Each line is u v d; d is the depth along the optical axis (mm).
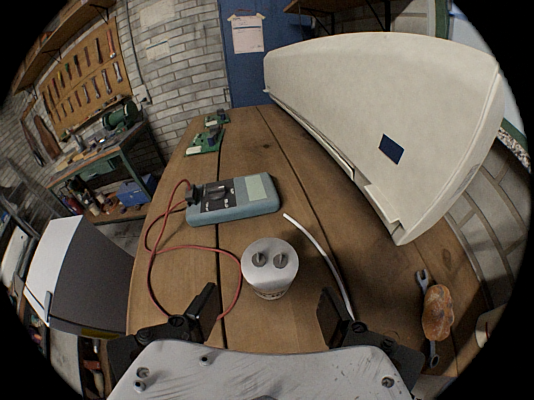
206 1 524
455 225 178
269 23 474
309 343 124
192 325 65
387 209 143
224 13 405
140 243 234
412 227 120
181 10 531
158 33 618
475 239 113
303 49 246
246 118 614
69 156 822
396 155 123
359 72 135
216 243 238
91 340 343
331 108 224
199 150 426
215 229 256
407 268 162
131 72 768
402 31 150
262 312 160
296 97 353
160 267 204
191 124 646
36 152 621
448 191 78
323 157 378
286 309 160
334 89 198
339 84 182
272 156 392
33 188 648
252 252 134
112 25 373
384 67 97
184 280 191
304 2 272
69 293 187
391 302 135
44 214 838
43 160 735
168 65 844
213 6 570
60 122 676
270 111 665
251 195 258
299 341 128
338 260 200
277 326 145
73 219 336
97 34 353
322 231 239
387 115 120
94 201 1263
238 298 174
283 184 317
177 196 316
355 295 158
